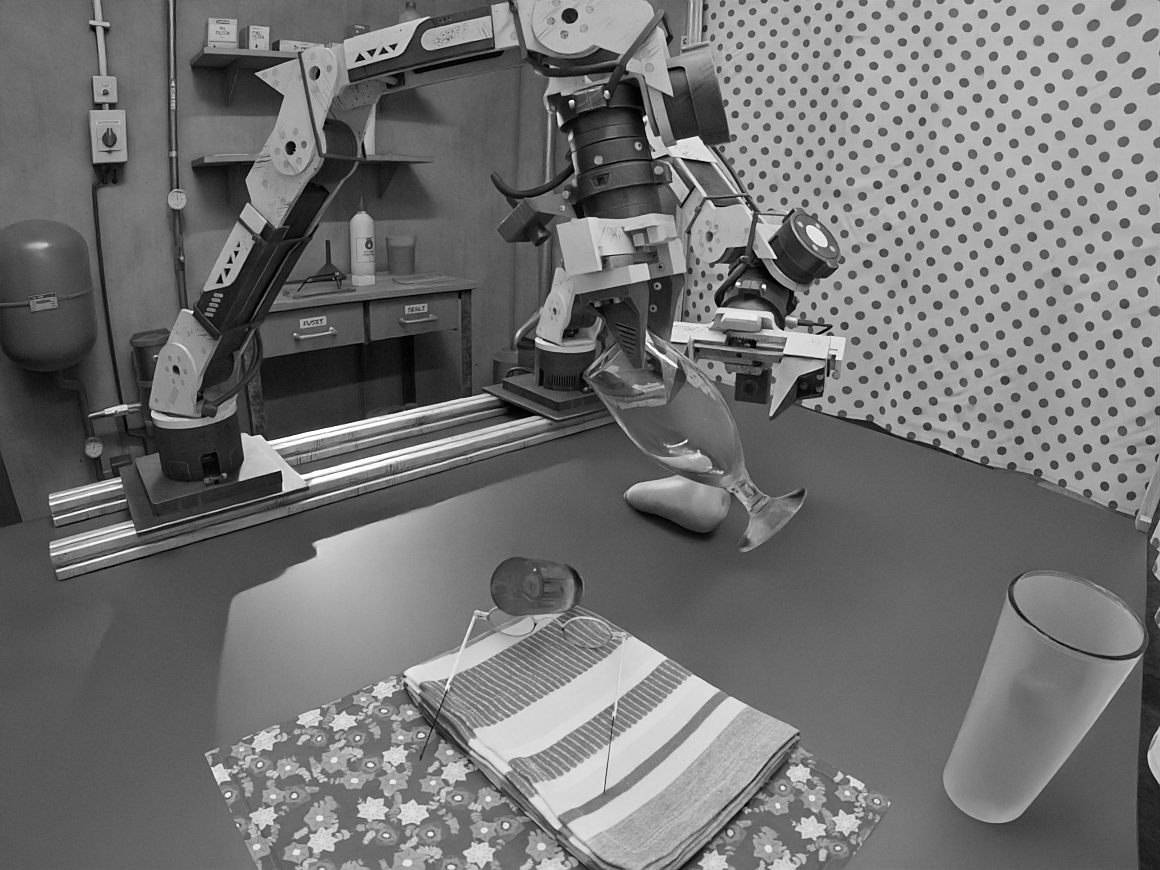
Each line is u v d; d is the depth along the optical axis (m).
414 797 0.340
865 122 0.906
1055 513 0.730
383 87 0.479
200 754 0.344
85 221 1.509
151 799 0.303
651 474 0.805
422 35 0.403
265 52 1.563
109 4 1.359
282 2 1.690
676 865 0.291
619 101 0.398
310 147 0.451
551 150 2.318
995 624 0.511
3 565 0.494
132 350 1.726
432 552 0.605
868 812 0.333
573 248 0.371
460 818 0.329
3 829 0.270
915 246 0.908
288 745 0.365
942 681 0.445
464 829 0.322
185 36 1.528
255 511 0.626
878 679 0.452
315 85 0.432
